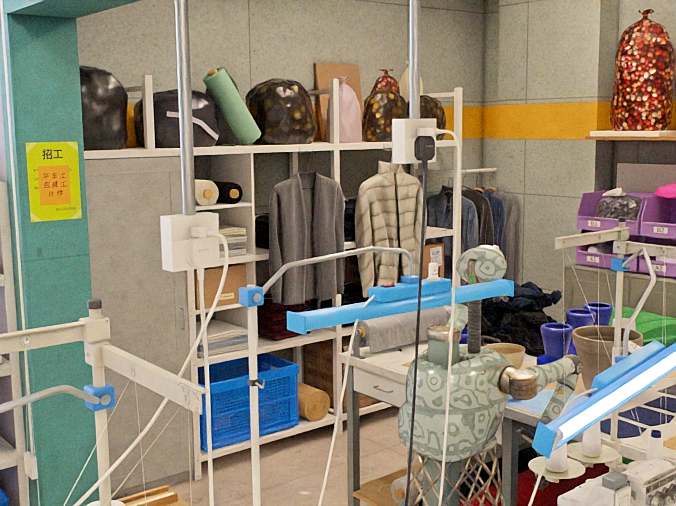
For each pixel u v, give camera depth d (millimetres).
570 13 5098
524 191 5509
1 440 3601
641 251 2045
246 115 4276
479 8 5833
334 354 4786
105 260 3835
